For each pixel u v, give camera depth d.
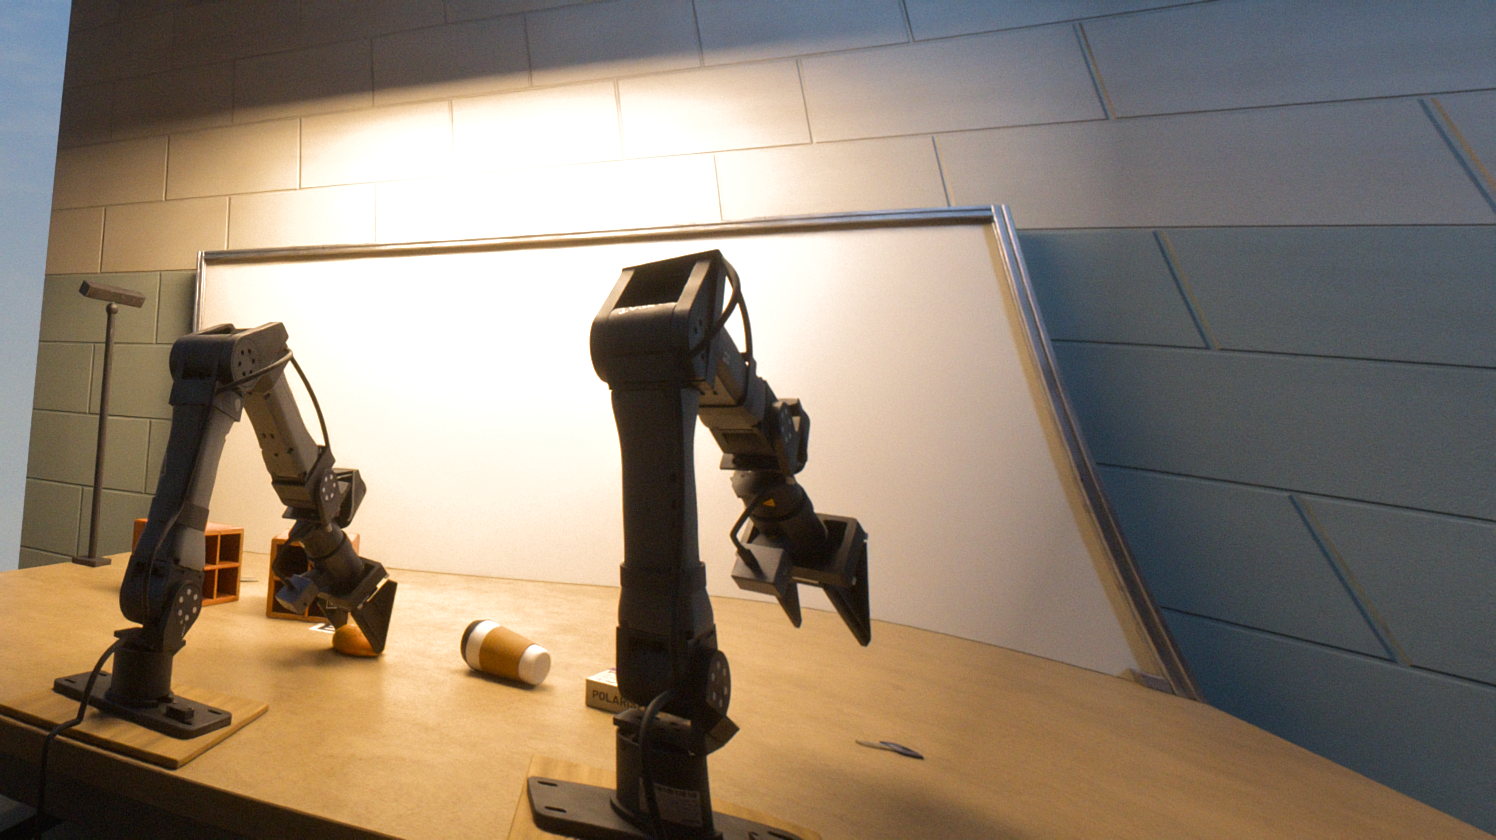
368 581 1.021
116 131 2.577
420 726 0.761
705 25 1.681
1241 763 0.879
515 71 1.926
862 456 1.300
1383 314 1.121
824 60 1.520
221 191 2.316
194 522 0.842
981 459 1.217
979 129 1.351
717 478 1.425
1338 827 0.775
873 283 1.352
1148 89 1.262
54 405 2.443
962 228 1.298
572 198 1.778
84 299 2.482
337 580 1.041
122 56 2.640
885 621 1.231
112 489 2.261
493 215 1.877
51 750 0.708
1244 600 1.110
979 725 0.827
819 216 1.415
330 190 2.133
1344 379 1.119
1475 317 1.097
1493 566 1.054
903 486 1.259
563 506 1.580
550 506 1.595
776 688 0.868
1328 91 1.188
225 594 1.382
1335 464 1.106
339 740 0.726
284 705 0.830
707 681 0.520
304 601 1.015
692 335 0.572
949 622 1.194
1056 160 1.289
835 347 1.363
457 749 0.697
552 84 1.865
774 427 0.682
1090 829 0.650
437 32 2.068
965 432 1.234
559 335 1.680
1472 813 1.031
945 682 0.954
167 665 0.783
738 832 0.516
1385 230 1.137
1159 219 1.220
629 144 1.729
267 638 1.123
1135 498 1.165
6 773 0.737
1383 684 1.064
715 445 1.442
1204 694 1.071
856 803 0.614
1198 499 1.142
